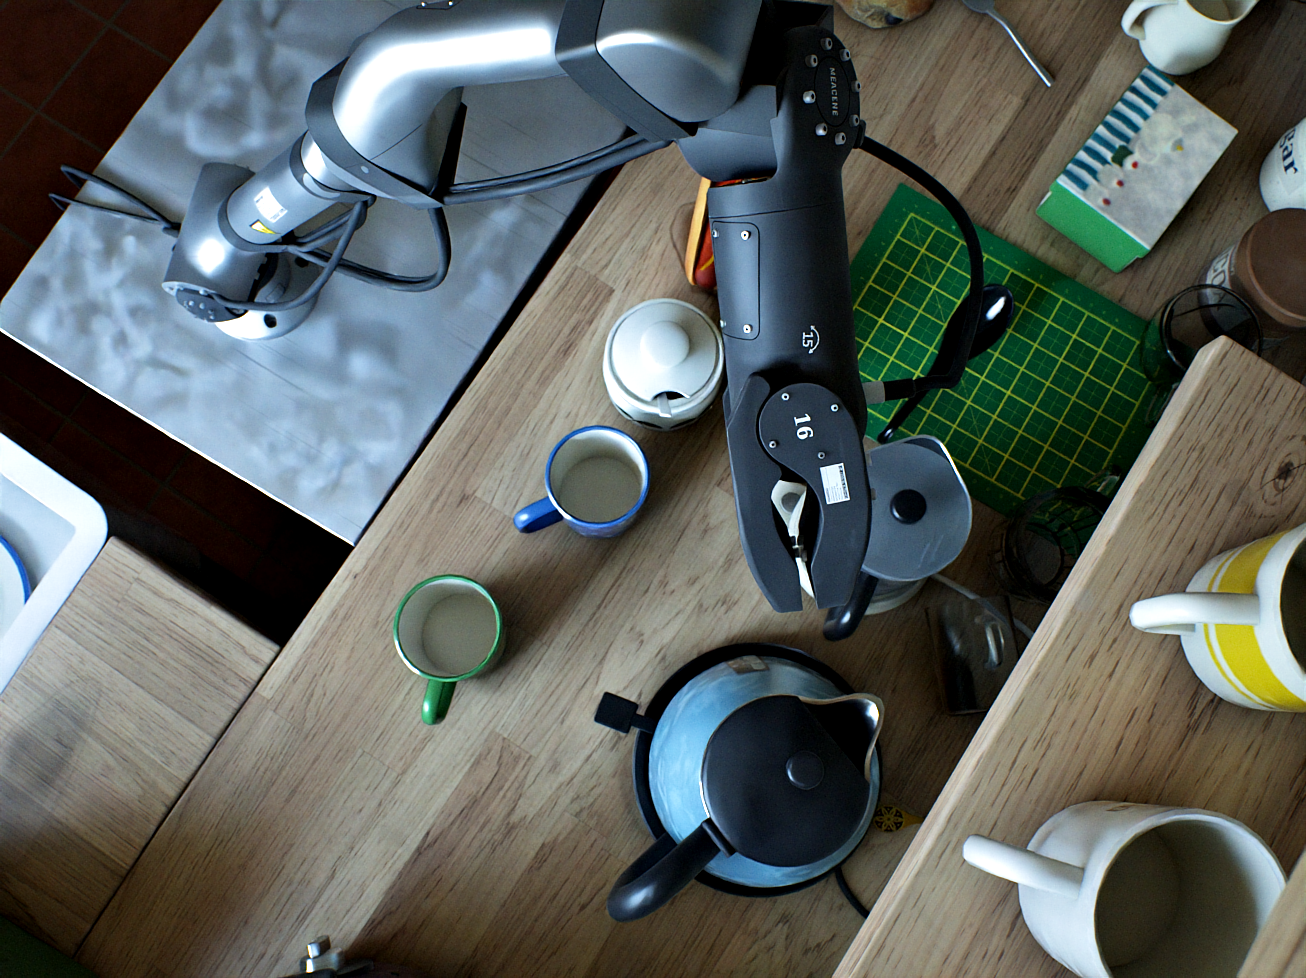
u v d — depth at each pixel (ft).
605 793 3.146
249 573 6.212
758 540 1.891
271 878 3.089
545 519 3.185
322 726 3.160
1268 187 3.420
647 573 3.250
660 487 3.292
